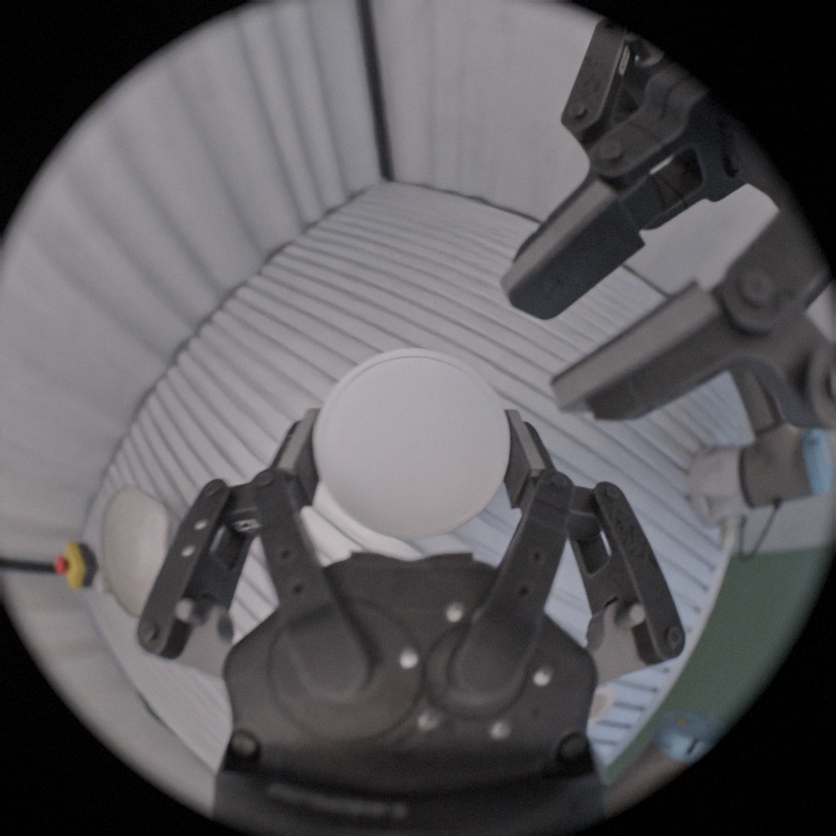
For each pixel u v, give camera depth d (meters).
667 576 0.221
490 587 0.053
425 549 0.278
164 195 0.217
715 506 0.212
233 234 0.355
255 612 0.245
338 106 0.320
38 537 0.174
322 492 0.294
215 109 0.172
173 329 0.370
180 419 0.341
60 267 0.129
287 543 0.056
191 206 0.263
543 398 0.317
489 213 0.468
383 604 0.051
